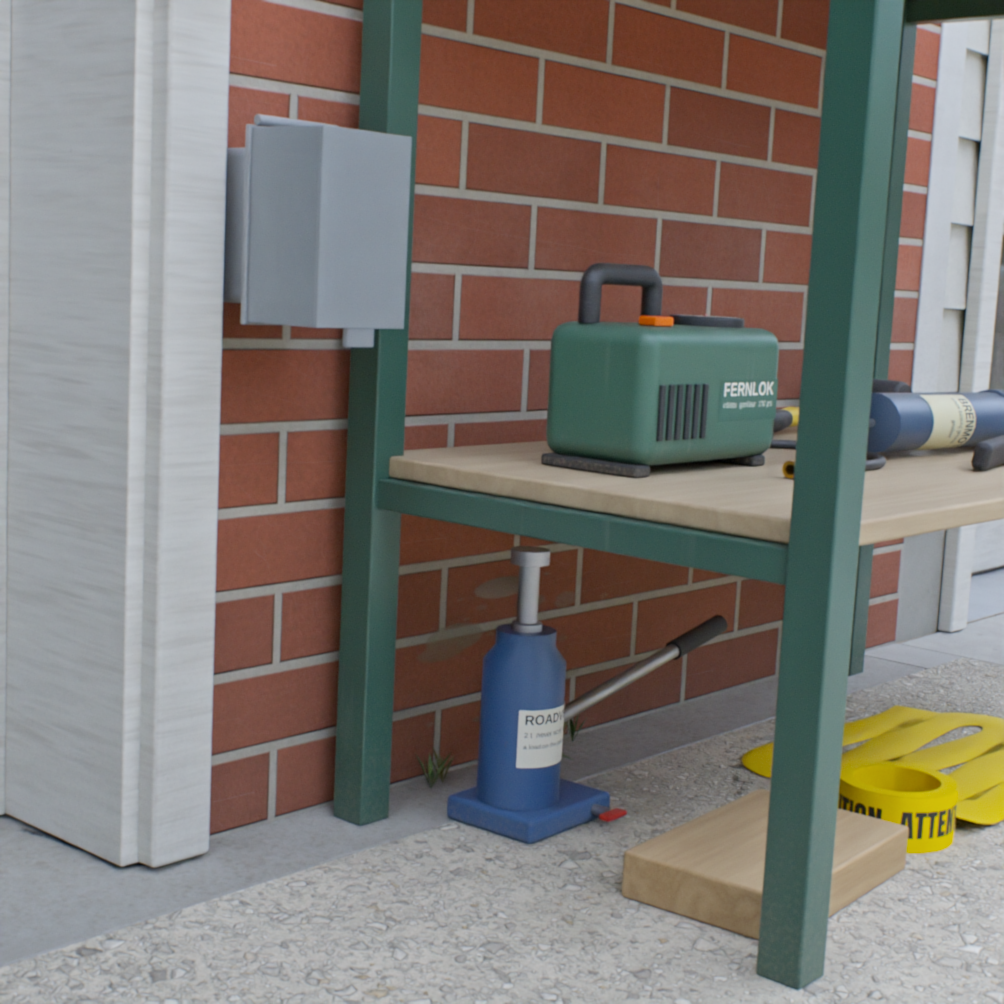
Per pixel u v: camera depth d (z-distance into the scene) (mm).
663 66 1647
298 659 1370
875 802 1376
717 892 1190
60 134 1226
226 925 1153
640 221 1651
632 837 1379
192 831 1265
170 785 1242
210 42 1180
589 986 1083
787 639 1078
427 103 1400
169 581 1216
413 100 1307
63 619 1270
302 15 1283
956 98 2127
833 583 1055
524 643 1357
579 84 1550
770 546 1089
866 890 1272
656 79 1641
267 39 1260
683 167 1695
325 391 1354
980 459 1445
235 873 1252
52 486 1267
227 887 1224
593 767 1573
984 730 1772
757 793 1395
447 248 1442
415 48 1302
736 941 1170
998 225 2226
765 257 1837
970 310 2229
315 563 1371
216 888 1220
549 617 1623
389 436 1337
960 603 2291
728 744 1676
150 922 1152
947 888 1297
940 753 1674
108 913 1164
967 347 2235
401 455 1350
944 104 2104
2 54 1255
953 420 1563
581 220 1579
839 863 1233
